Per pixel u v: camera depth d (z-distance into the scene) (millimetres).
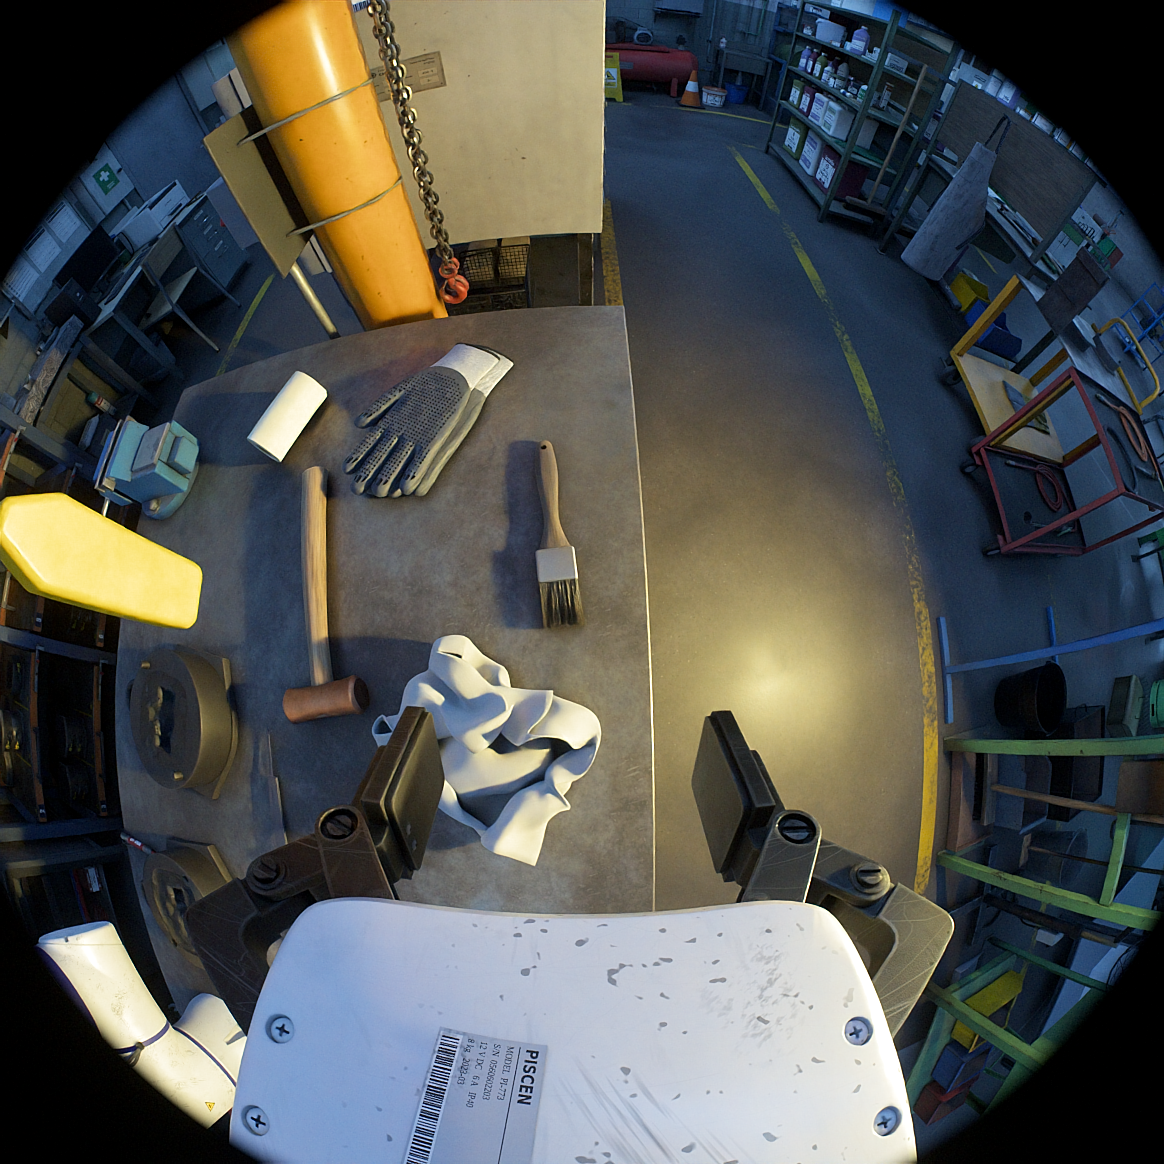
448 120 505
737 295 1704
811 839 81
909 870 1120
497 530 490
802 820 86
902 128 1023
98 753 1070
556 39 344
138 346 1604
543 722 383
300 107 234
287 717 408
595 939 55
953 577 1380
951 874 1096
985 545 1413
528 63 396
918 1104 543
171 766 351
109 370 1190
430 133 528
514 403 531
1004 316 1385
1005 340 1370
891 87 926
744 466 1479
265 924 59
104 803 1021
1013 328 1826
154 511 484
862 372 1606
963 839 1099
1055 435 1350
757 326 1653
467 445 517
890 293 1779
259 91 179
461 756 389
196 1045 194
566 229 830
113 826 1030
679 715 1286
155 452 414
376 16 150
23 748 645
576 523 491
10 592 817
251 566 484
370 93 282
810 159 1851
